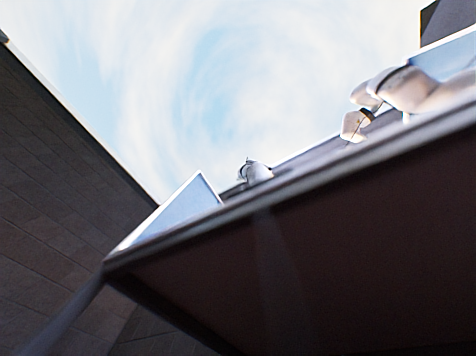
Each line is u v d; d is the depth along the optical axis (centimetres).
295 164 299.9
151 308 40.4
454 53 64.6
